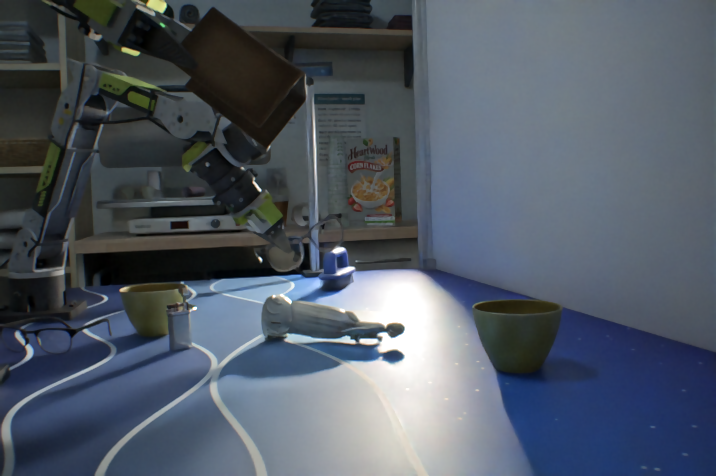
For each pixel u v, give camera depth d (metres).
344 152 2.380
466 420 0.568
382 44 2.714
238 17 2.673
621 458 0.474
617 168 0.937
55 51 2.502
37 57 2.336
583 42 1.004
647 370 0.701
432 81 1.671
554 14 1.082
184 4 2.619
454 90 1.529
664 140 0.836
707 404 0.583
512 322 0.682
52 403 0.646
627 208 0.918
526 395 0.631
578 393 0.631
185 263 2.677
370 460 0.488
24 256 1.117
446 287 1.374
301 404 0.626
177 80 2.629
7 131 2.477
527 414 0.577
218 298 1.315
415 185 2.897
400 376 0.713
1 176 2.340
